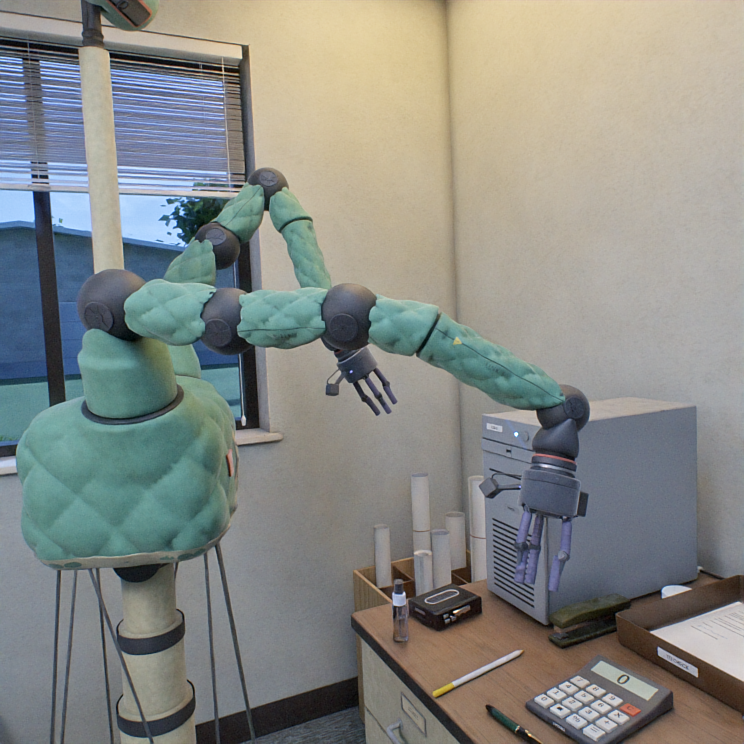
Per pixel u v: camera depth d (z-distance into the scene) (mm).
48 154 1697
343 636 2103
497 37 1915
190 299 933
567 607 1098
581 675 956
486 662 1032
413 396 2172
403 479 2171
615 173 1542
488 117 1983
